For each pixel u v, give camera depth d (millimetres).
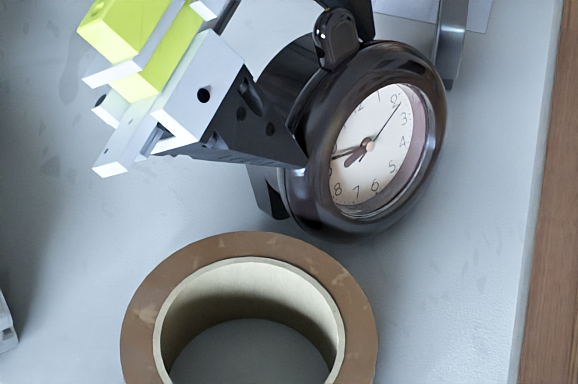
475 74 730
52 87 718
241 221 671
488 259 662
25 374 620
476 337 637
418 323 640
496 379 624
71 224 668
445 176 690
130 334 578
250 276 610
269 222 671
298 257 603
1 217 670
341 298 591
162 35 533
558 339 1487
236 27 745
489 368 627
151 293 590
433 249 665
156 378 567
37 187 680
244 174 688
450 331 638
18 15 746
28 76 722
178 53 547
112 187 682
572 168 1622
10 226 667
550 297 1518
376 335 581
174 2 538
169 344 606
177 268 598
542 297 1518
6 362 624
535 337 1488
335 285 595
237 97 556
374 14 753
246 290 619
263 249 605
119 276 651
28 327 634
